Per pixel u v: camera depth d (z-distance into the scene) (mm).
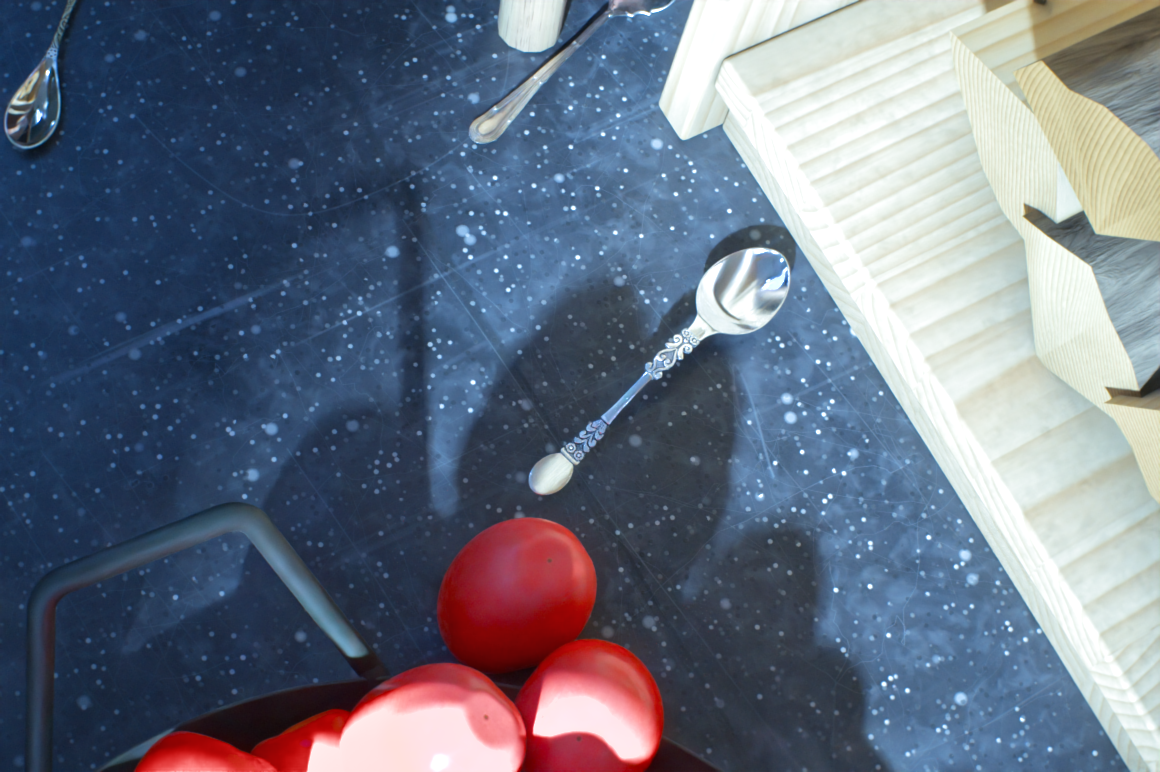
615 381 906
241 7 948
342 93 939
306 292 901
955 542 900
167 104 925
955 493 909
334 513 867
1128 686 812
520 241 924
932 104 896
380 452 880
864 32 905
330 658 845
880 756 861
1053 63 768
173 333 886
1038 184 819
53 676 754
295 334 894
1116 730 867
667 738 817
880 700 870
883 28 907
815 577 886
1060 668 886
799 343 924
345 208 918
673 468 895
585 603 812
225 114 927
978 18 835
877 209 873
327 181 922
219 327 890
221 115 927
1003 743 870
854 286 872
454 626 817
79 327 881
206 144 920
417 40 954
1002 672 882
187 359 883
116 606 840
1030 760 869
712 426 904
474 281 914
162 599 844
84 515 852
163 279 895
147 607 842
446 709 723
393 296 906
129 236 900
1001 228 878
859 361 925
